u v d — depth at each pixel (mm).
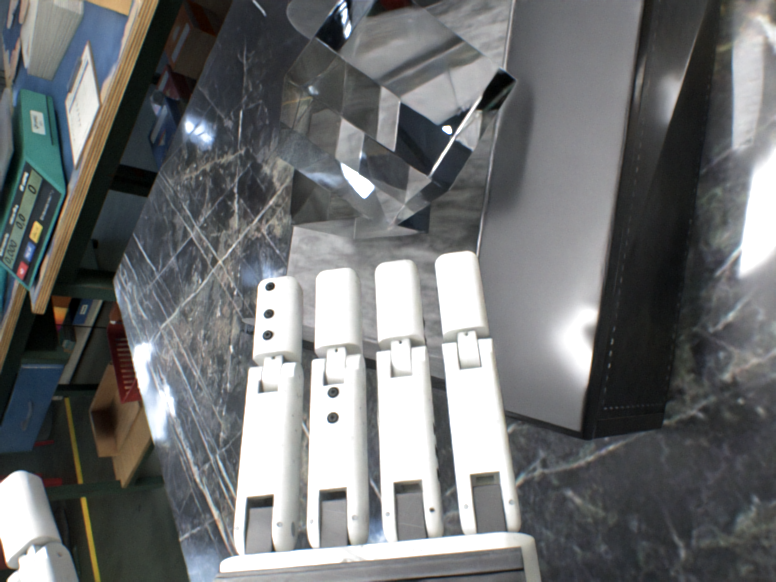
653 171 250
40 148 1215
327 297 190
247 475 162
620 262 238
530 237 259
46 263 1264
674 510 278
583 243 240
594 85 243
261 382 180
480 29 386
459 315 180
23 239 1267
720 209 276
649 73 239
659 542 281
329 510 155
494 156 278
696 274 282
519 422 345
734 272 269
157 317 742
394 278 190
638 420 265
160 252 755
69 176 1196
